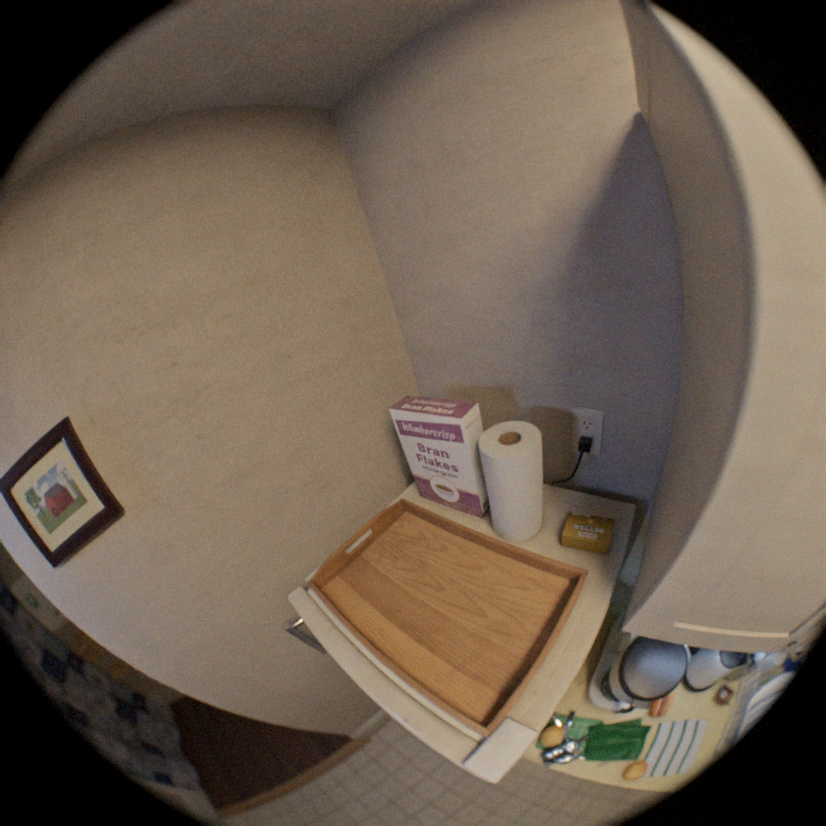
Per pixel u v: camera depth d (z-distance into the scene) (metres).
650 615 0.215
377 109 0.408
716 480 0.128
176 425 0.391
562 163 0.296
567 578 0.384
